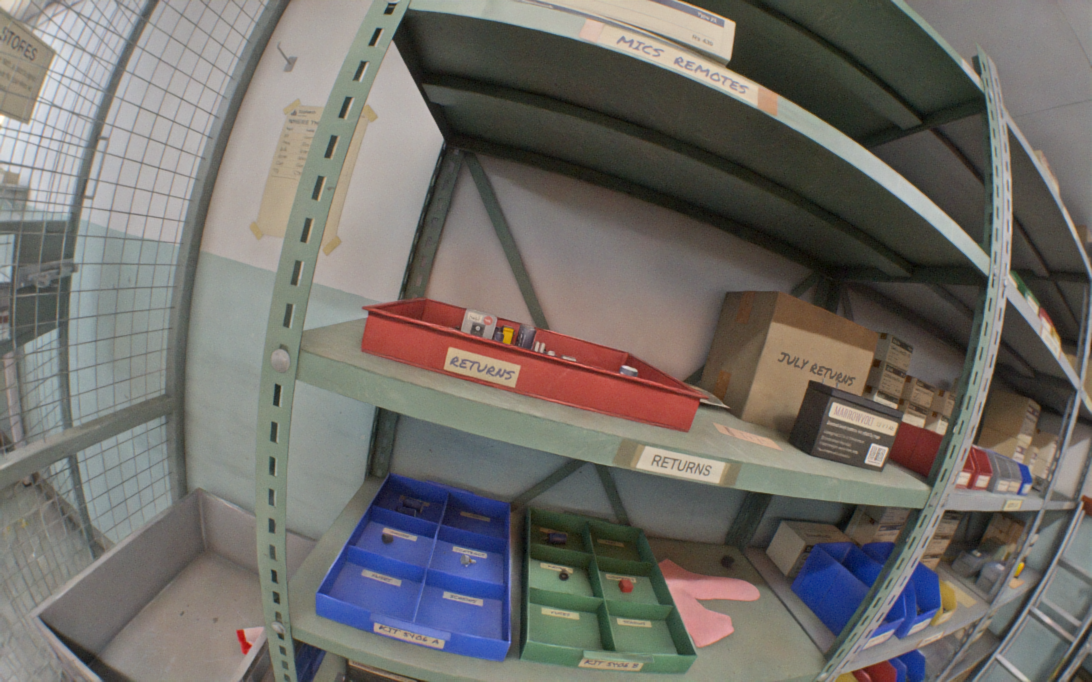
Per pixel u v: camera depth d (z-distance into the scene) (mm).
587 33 289
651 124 467
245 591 717
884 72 450
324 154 293
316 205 298
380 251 741
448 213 738
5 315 594
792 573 728
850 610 508
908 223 404
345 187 718
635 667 427
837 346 551
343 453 793
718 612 589
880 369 653
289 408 321
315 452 791
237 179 700
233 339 748
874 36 386
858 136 685
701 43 352
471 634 447
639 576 669
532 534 740
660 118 443
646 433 367
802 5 413
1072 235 349
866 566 618
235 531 767
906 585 519
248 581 752
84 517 688
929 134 503
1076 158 357
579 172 722
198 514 744
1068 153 379
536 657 422
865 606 433
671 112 419
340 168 295
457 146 705
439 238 744
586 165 706
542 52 365
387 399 326
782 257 777
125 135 647
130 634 404
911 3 451
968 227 722
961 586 634
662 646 487
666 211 754
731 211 692
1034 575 585
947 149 502
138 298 718
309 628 365
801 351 553
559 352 652
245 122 681
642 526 847
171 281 720
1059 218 375
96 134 549
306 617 380
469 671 386
